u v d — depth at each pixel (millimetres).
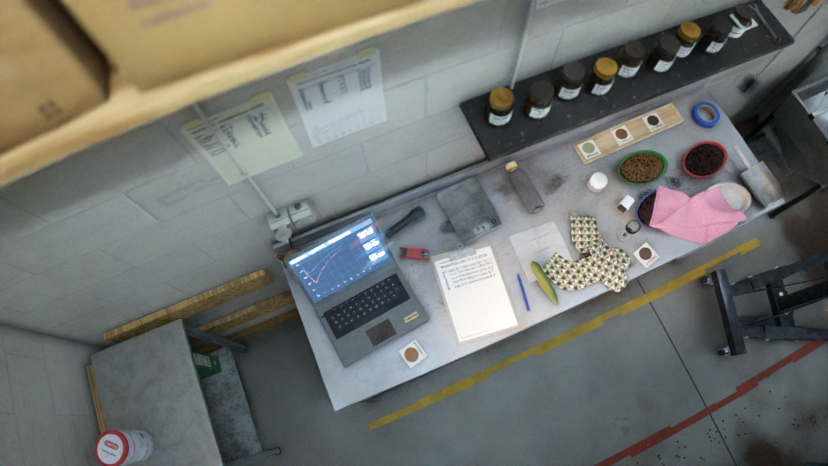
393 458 2404
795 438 2368
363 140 1418
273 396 2515
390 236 1834
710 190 1868
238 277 1946
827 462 2314
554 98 1442
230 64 558
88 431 1685
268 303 2320
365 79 1171
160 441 1722
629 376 2514
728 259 2716
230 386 2329
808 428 2382
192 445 1718
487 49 1261
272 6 504
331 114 1241
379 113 1325
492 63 1329
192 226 1447
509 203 1890
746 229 2775
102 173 1068
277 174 1390
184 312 1964
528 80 1465
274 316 2636
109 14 437
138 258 1478
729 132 1983
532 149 1928
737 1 1547
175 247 1516
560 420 2449
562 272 1785
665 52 1381
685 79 1462
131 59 495
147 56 500
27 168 534
